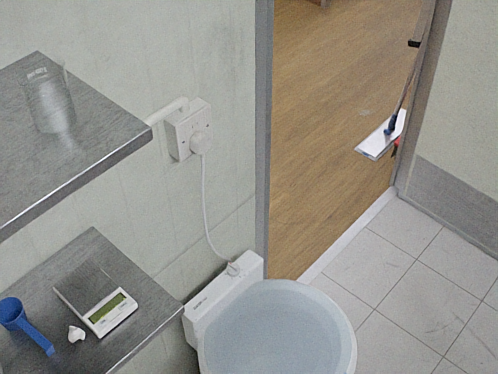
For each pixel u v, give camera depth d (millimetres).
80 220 931
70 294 834
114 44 797
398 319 1968
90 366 775
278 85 2931
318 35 3279
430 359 1855
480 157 1940
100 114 602
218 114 1086
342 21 3397
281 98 2853
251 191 1348
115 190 963
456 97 1880
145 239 1107
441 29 1774
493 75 1724
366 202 2360
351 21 3399
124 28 796
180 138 975
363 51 3163
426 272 2108
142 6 801
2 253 826
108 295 834
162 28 855
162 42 871
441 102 1940
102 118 597
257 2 996
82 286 845
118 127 586
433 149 2087
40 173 539
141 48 843
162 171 1040
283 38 3254
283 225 2275
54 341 802
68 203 888
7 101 621
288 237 2232
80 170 542
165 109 938
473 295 2031
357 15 3452
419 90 2039
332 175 2471
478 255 2160
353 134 2661
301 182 2442
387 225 2272
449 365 1837
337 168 2501
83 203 916
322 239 2224
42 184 529
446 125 1979
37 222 854
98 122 592
